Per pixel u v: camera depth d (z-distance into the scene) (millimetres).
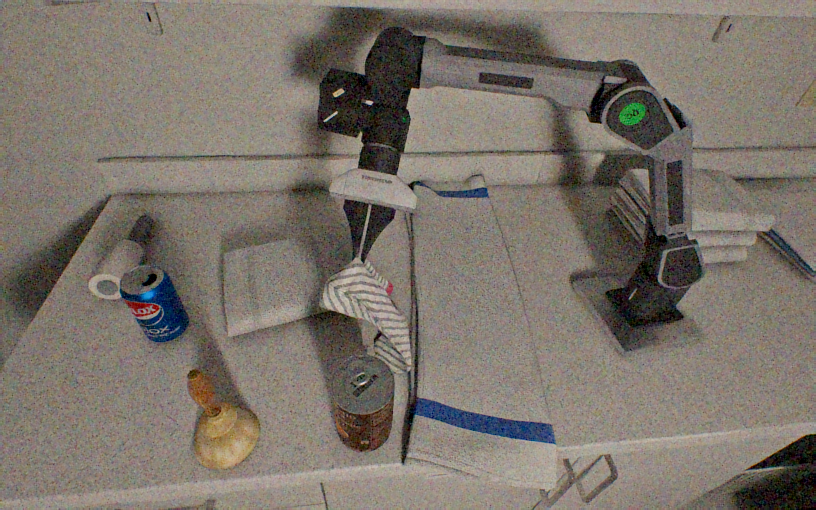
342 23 747
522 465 536
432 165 941
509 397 599
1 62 732
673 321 708
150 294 574
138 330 663
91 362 619
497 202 951
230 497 614
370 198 549
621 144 988
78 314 679
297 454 539
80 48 730
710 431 587
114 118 820
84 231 997
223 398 589
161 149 875
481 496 746
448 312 705
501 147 959
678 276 615
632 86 448
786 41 857
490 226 873
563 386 626
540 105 897
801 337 713
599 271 806
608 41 819
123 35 723
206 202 903
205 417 510
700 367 661
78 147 853
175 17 713
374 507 724
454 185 970
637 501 894
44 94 776
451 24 767
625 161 991
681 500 931
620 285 763
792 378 655
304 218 879
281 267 721
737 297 773
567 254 837
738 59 873
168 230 833
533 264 811
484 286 751
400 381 620
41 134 826
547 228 892
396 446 552
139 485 505
